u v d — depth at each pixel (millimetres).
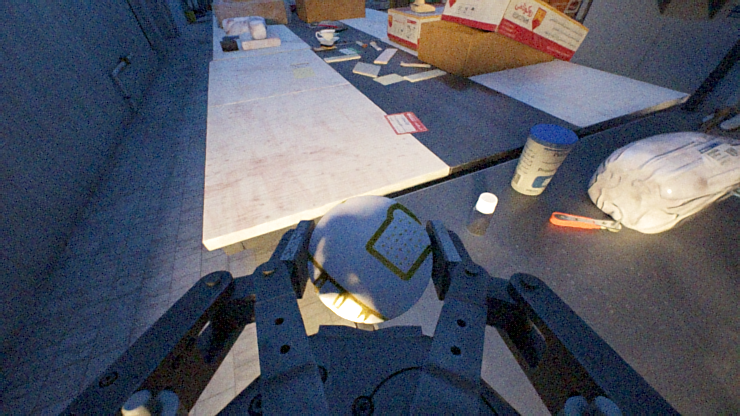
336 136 804
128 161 2319
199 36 6452
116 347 1176
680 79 2784
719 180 435
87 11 2750
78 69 2293
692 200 439
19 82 1665
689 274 430
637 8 2919
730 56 2413
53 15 2196
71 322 1266
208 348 89
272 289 88
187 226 1716
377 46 1592
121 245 1612
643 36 2941
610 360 66
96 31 2800
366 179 641
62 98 1991
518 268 447
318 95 1057
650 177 452
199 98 3391
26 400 1039
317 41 1790
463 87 1080
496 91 1038
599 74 1151
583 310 391
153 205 1877
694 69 2677
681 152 462
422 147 743
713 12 2438
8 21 1731
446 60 1210
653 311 387
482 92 1034
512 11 1038
